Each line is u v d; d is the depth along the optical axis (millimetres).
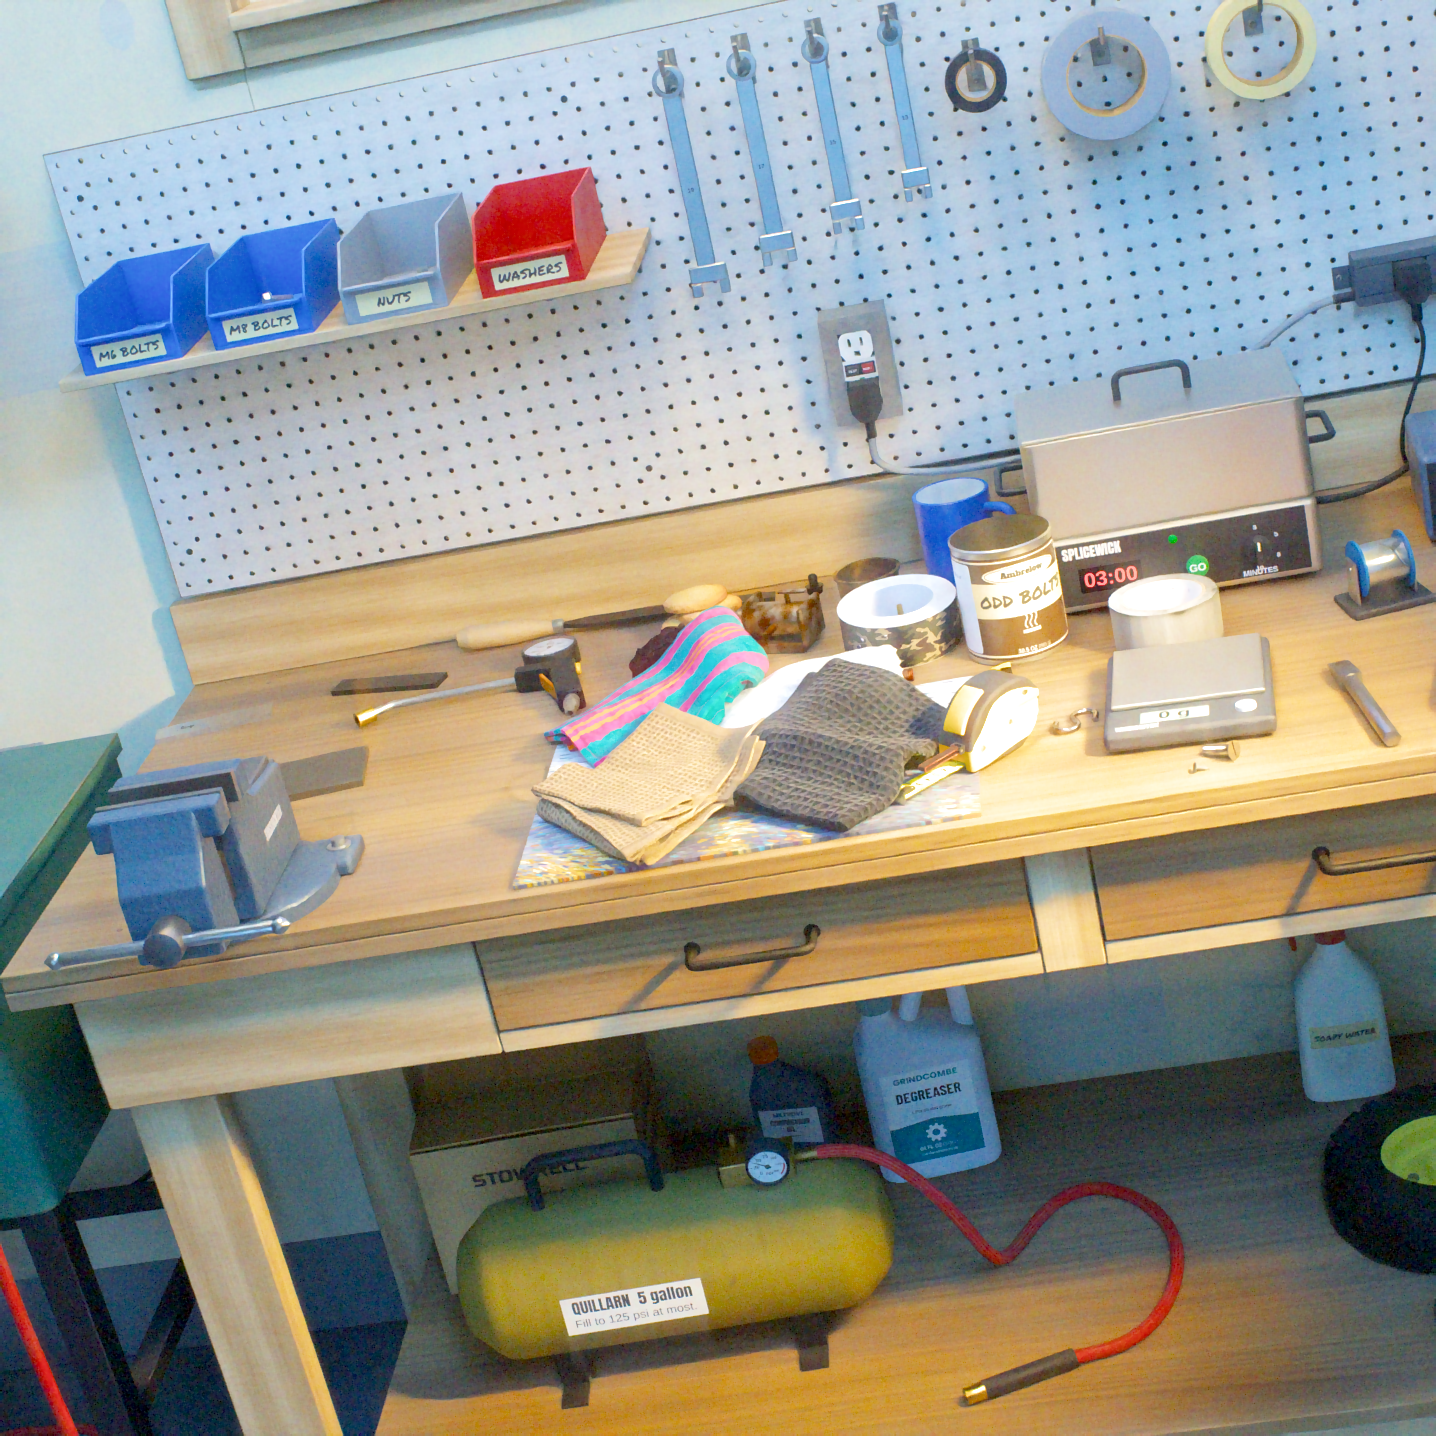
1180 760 2203
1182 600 2466
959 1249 2811
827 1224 2618
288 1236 3261
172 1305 2850
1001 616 2455
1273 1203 2767
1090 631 2512
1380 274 2598
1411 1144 2720
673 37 2589
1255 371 2527
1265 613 2460
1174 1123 2947
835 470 2763
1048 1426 2512
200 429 2800
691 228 2624
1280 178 2601
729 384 2733
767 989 2299
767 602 2641
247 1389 2579
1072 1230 2799
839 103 2604
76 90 2683
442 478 2801
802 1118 2957
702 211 2617
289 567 2858
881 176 2631
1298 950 2985
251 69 2660
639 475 2783
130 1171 3239
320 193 2683
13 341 2800
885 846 2189
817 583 2770
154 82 2673
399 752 2607
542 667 2676
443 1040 2349
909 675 2486
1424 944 2969
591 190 2619
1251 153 2593
